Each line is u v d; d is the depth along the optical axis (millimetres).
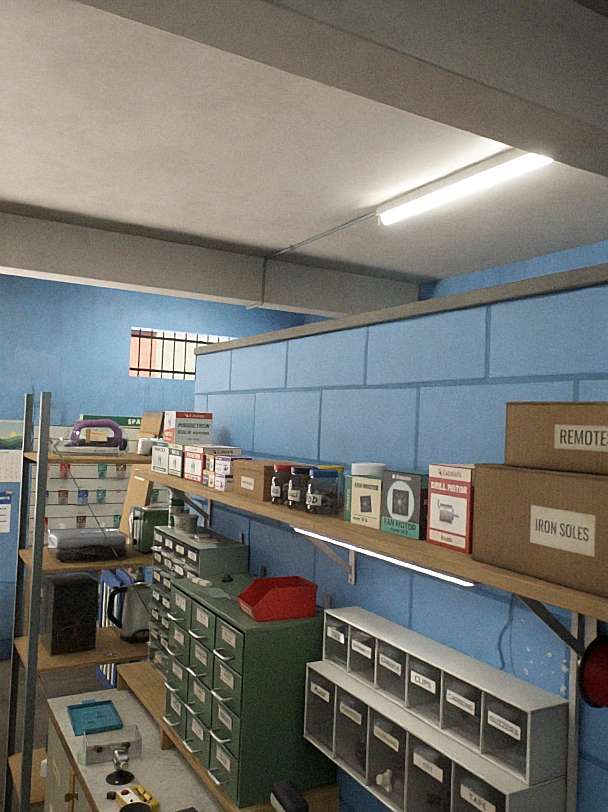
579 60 1615
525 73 1524
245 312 6026
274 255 4124
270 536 2016
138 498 4050
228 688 1591
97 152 2662
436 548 1080
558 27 1579
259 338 2116
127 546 2813
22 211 3491
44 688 4521
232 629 1588
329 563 1729
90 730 2026
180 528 2292
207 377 2505
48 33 1839
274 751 1562
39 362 5165
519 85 1514
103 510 5379
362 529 1245
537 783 1053
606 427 843
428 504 1135
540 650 1152
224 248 4078
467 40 1437
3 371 5040
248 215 3401
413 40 1365
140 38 1845
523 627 1185
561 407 894
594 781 1051
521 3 1519
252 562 2110
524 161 2472
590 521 817
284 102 2181
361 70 1425
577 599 802
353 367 1682
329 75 1451
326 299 4501
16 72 2058
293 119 2301
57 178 2977
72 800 1891
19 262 3561
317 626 1621
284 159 2655
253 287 4235
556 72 1575
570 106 1598
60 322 5244
